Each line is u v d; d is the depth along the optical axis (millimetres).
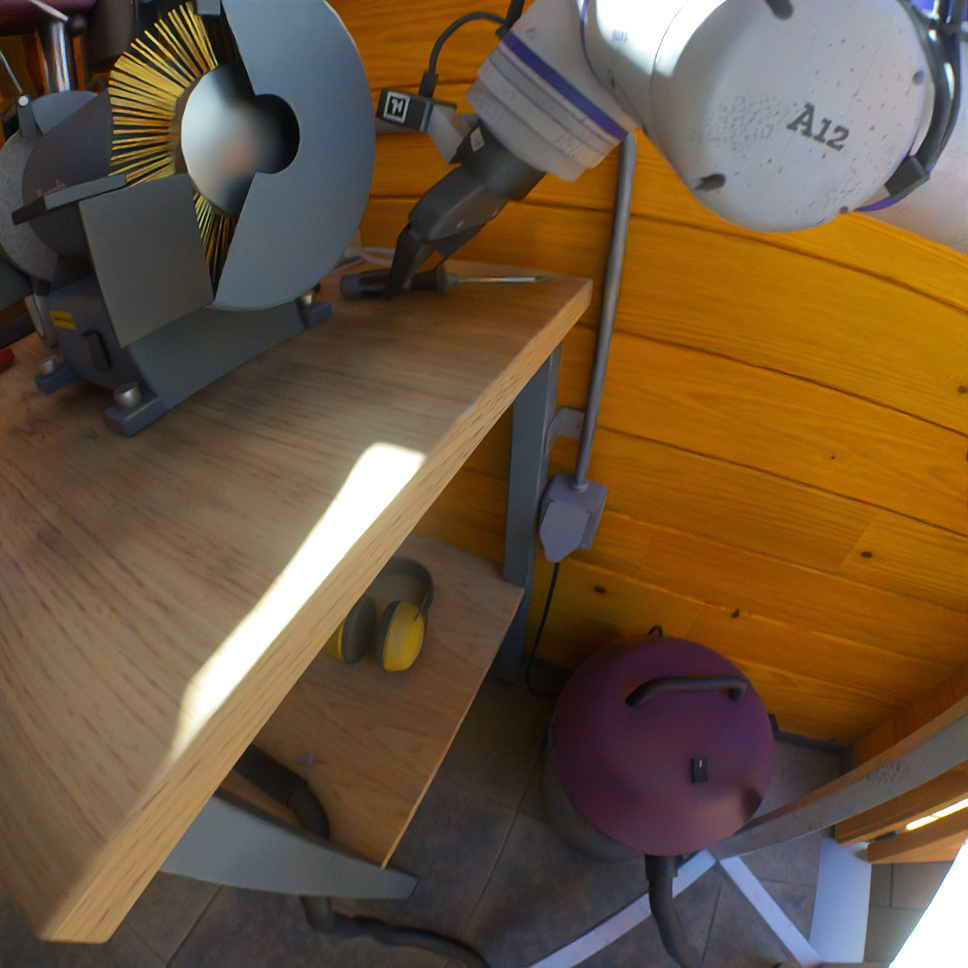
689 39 86
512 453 535
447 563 716
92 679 104
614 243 393
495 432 611
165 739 95
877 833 497
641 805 417
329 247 233
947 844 403
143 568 140
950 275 275
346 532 160
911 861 492
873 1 59
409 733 502
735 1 72
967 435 341
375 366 264
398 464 191
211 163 160
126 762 88
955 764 205
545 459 542
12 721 86
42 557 138
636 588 677
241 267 184
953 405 334
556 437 554
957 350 306
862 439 404
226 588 137
